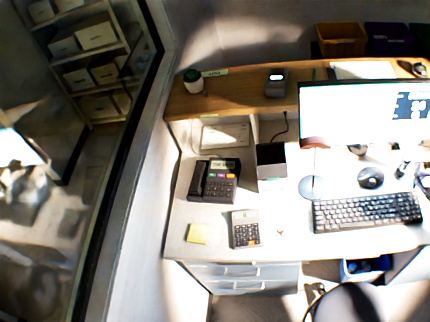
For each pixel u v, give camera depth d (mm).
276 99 1161
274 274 1307
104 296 776
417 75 1062
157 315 1067
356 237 993
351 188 1117
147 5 1296
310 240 1034
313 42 2495
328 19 2314
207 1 2251
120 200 978
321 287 1615
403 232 948
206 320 1661
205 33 2116
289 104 1130
